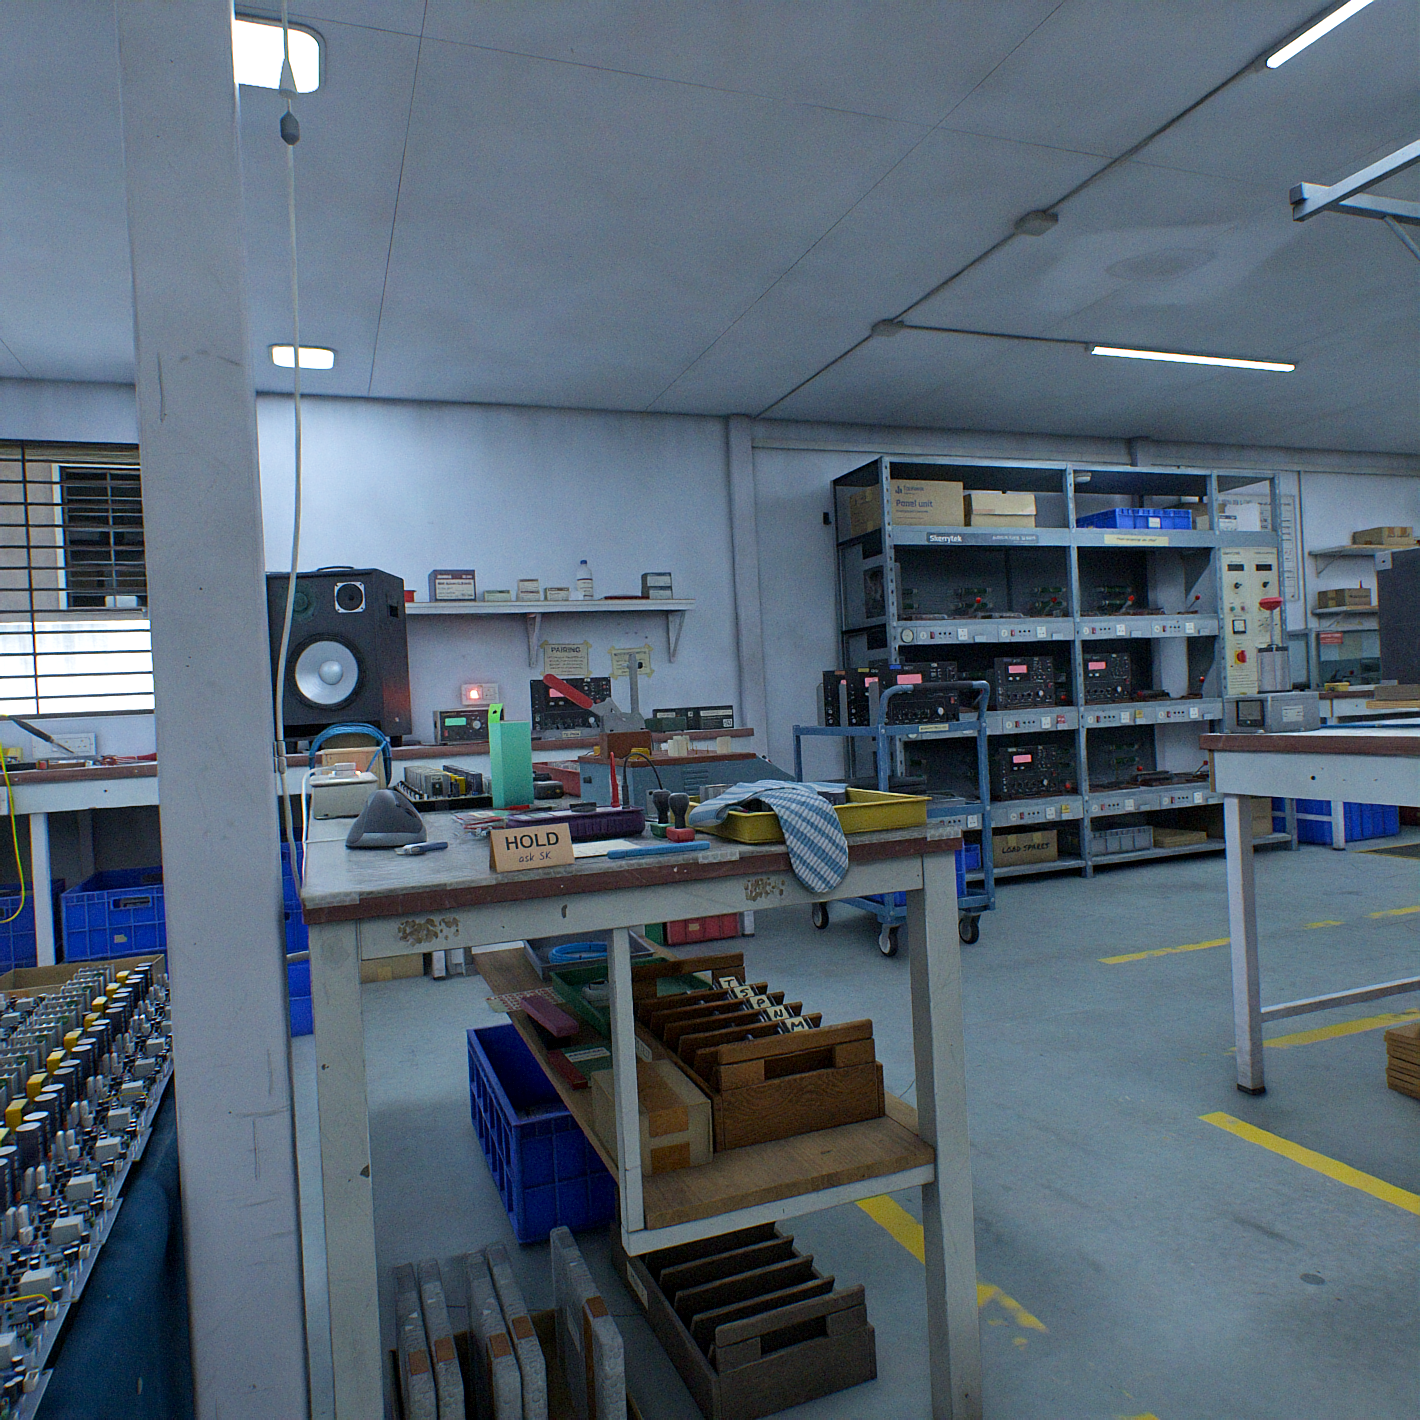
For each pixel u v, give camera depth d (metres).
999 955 3.598
